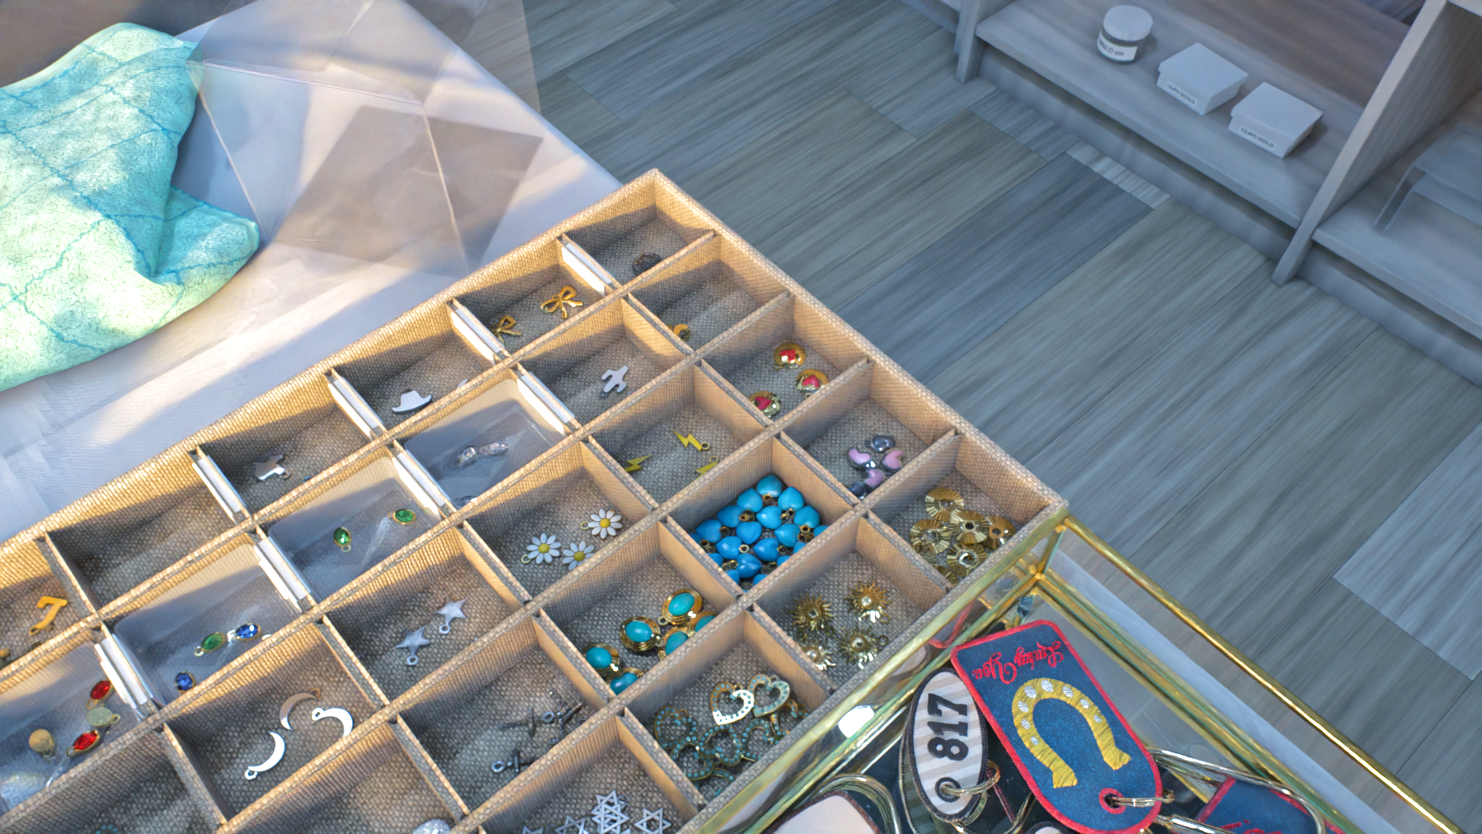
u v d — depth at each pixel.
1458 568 1.465
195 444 0.445
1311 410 1.608
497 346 0.475
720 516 0.451
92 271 0.490
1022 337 1.684
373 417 0.453
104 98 0.568
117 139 0.539
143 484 0.439
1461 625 1.420
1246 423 1.595
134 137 0.540
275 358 0.508
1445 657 1.395
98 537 0.441
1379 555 1.475
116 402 0.493
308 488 0.436
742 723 0.406
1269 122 1.717
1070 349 1.671
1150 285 1.744
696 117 1.968
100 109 0.562
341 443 0.476
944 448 0.445
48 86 0.597
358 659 0.420
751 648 0.423
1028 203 1.847
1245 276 1.755
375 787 0.393
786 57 2.063
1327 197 1.602
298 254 0.544
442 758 0.399
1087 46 1.888
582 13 2.136
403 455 0.444
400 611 0.431
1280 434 1.584
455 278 0.535
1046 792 0.375
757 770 0.370
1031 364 1.655
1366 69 1.851
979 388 1.629
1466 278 1.590
